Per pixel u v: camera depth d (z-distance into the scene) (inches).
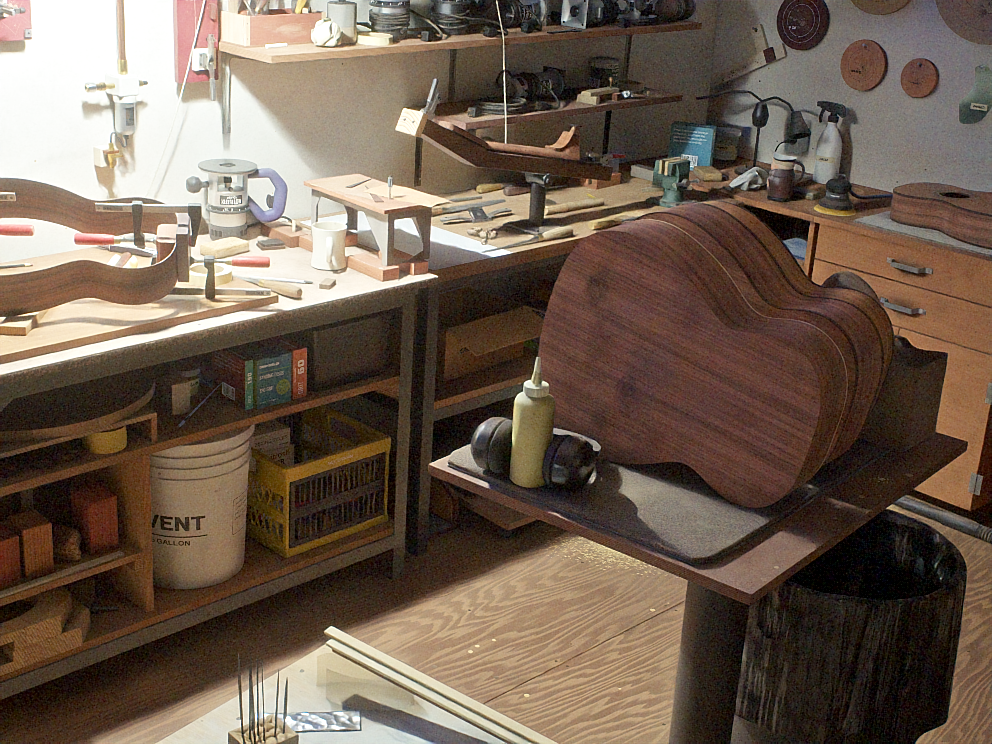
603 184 174.51
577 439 90.39
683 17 177.52
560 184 175.28
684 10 175.58
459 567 148.70
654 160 191.60
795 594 102.76
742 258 94.28
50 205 124.59
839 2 181.94
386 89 157.62
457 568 148.47
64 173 133.05
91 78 132.18
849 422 92.43
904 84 176.92
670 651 135.69
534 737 87.54
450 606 141.15
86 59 131.27
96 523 121.38
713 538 86.35
